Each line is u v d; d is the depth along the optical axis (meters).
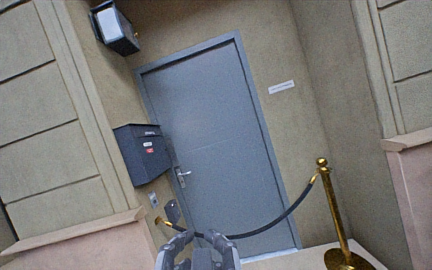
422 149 0.608
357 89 0.704
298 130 1.052
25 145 0.784
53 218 0.814
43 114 0.758
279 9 0.985
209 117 1.115
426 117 0.620
